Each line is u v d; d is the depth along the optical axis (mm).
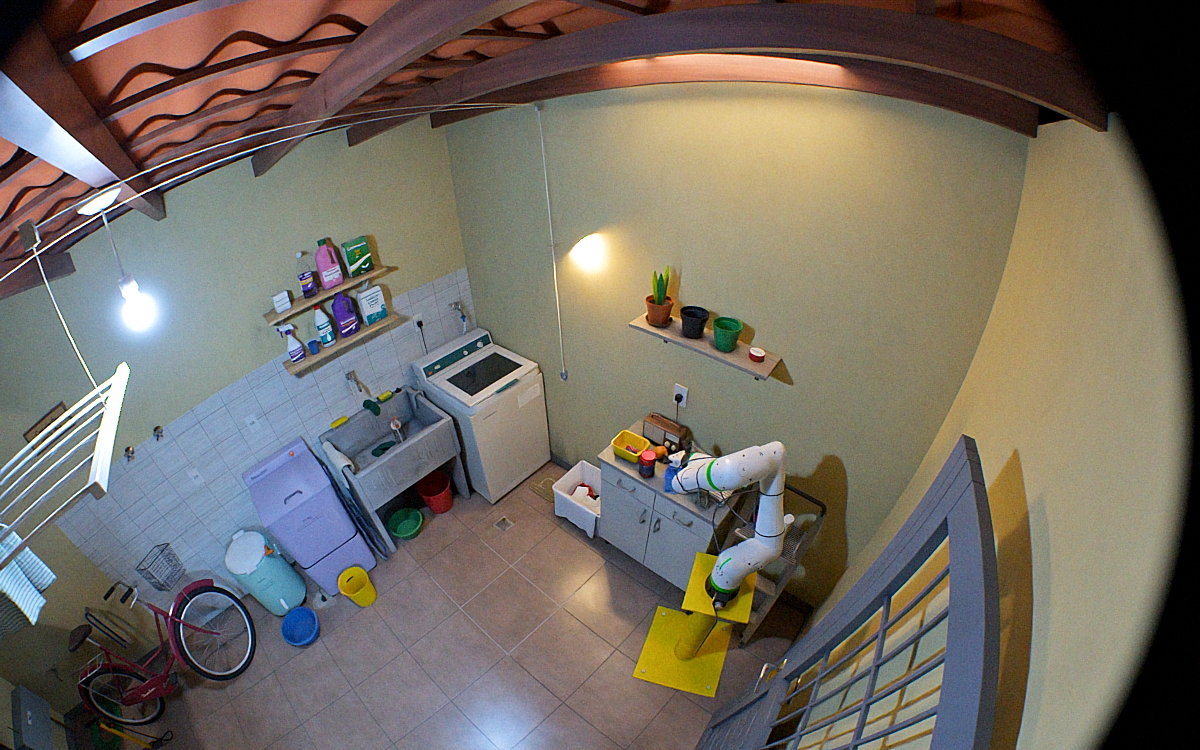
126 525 1679
